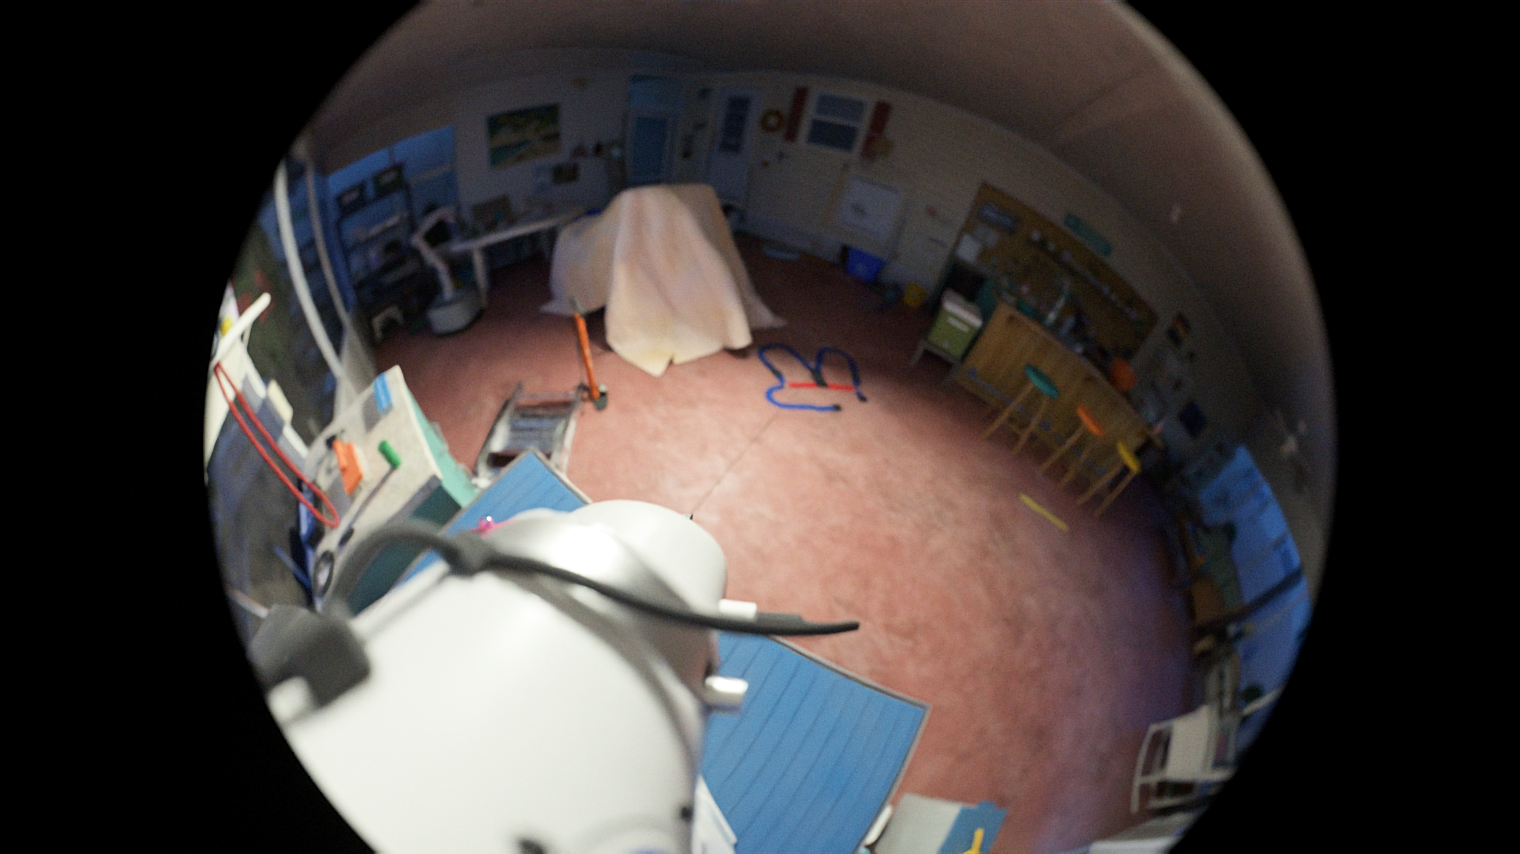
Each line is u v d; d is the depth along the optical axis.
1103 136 0.646
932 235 3.400
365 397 0.367
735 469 1.573
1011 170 2.233
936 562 1.433
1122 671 0.969
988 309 2.364
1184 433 2.260
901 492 1.688
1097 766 0.528
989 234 2.910
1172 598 1.419
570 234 1.866
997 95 1.141
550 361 1.810
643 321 1.975
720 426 1.735
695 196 1.594
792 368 2.220
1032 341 2.069
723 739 0.303
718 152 3.822
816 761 0.297
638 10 0.613
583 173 2.987
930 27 0.587
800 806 0.246
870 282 3.860
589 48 1.073
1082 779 0.506
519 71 0.993
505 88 1.112
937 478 1.817
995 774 0.691
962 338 2.293
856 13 0.670
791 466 1.655
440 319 1.638
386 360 1.441
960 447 2.067
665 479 1.453
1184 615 1.252
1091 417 1.691
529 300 2.291
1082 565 1.565
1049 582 1.438
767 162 3.657
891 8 0.513
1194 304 1.367
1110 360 2.747
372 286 1.189
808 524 1.454
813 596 1.233
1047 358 2.062
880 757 0.304
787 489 1.558
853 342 2.682
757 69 2.465
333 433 0.254
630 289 1.745
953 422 2.246
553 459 1.255
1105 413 1.927
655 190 1.408
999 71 0.748
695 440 1.638
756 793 0.255
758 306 2.451
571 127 2.273
